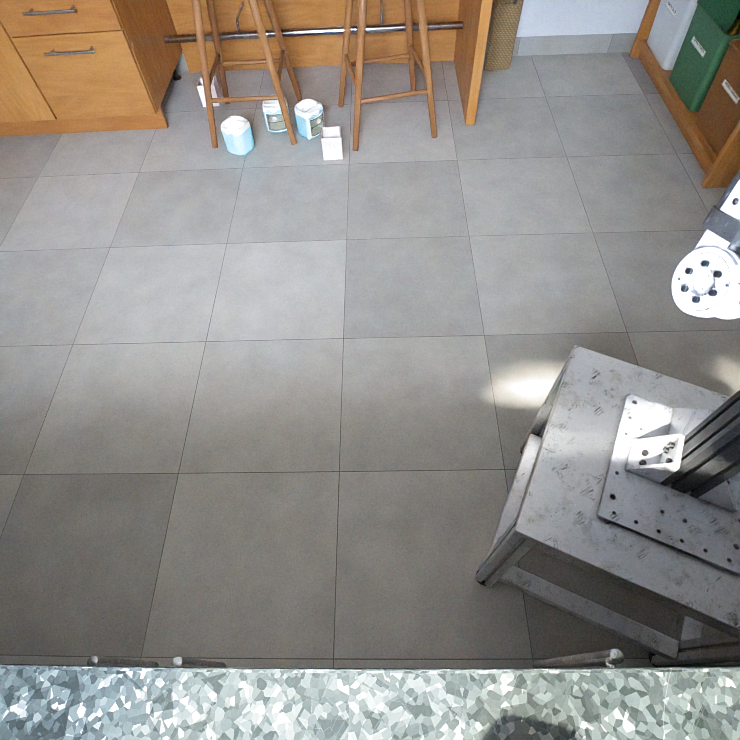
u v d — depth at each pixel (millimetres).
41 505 1359
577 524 811
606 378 953
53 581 1252
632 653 1114
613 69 2397
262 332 1641
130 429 1472
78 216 1992
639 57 2434
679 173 1972
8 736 328
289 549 1270
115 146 2237
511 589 1197
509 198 1934
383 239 1845
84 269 1832
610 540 795
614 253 1758
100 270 1826
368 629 1165
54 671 347
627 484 832
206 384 1543
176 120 2324
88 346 1642
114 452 1435
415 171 2046
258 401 1503
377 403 1482
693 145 2032
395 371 1538
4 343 1665
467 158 2077
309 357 1580
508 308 1649
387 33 2395
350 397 1497
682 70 2069
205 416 1484
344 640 1155
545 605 1175
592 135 2125
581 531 805
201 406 1503
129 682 342
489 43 2329
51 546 1299
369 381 1523
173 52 2367
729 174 1865
